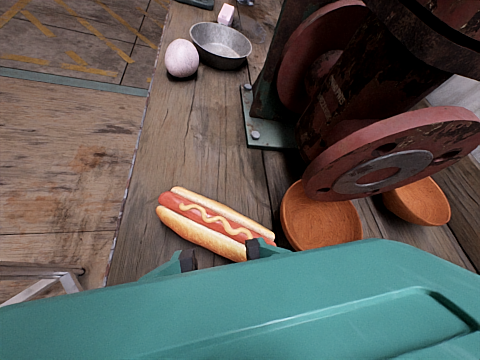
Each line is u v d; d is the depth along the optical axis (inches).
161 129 11.35
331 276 2.67
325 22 7.95
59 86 51.65
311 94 9.44
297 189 10.18
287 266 3.04
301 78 10.25
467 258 13.05
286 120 14.01
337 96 7.44
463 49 3.94
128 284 3.00
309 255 3.32
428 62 4.23
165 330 2.02
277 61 9.88
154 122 11.46
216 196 10.17
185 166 10.56
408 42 4.38
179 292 2.64
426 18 4.46
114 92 55.87
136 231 8.32
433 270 2.58
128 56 64.98
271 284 2.62
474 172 12.77
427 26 4.01
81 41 62.45
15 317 2.45
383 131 4.81
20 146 41.44
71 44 60.57
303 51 8.95
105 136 48.08
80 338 2.03
